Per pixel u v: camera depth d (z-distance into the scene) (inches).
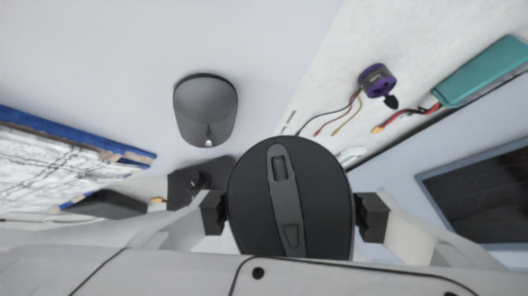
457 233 11.47
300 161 3.58
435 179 12.39
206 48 4.82
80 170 6.88
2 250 2.18
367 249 18.56
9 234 15.94
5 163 5.42
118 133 6.99
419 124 13.53
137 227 18.49
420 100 10.20
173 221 2.94
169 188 10.28
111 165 7.62
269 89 6.70
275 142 4.56
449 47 6.92
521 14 6.26
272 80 6.34
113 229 17.92
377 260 18.31
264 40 4.98
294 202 3.13
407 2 4.97
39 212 12.27
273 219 3.08
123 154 7.72
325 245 2.83
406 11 5.20
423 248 2.51
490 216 10.08
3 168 5.52
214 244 19.39
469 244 2.18
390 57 6.69
